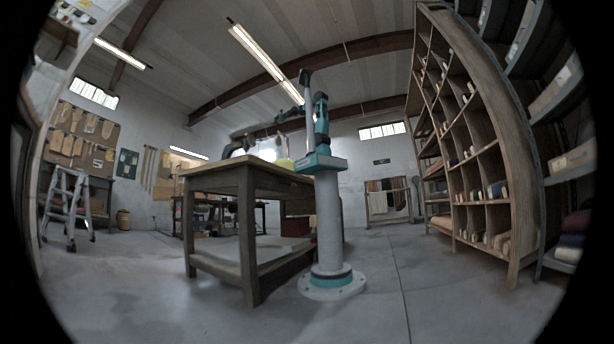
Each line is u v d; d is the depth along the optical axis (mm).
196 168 1054
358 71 2953
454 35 644
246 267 761
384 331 421
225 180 979
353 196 4322
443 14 692
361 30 2054
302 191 1542
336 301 763
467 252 879
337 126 4996
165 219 2949
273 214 5181
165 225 2909
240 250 801
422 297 581
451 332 250
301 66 2624
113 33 1074
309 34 2169
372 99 3843
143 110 2721
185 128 3805
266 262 929
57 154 772
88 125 1436
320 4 1671
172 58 2123
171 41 1796
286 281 1104
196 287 821
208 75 2748
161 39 1684
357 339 411
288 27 2026
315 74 3049
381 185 4082
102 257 633
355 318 567
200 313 542
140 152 2635
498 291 278
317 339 445
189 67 2438
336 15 1833
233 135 5412
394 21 1801
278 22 1928
